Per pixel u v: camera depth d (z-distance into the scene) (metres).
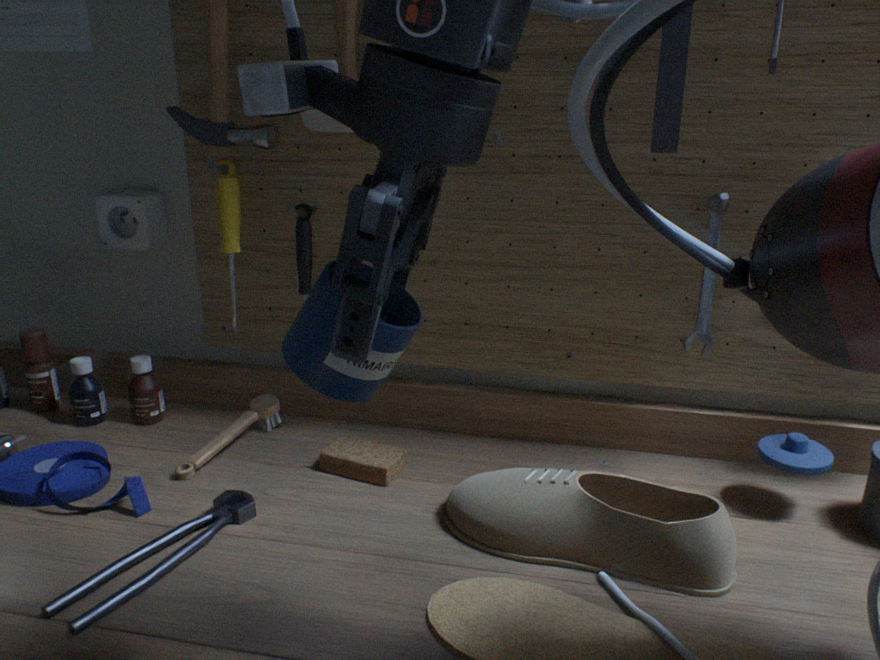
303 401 0.969
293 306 0.932
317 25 0.811
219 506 0.755
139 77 0.889
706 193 0.791
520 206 0.834
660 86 0.722
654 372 0.869
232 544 0.720
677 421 0.878
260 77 0.375
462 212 0.850
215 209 0.908
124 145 0.923
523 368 0.900
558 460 0.880
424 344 0.915
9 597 0.646
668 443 0.890
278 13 0.815
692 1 0.210
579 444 0.913
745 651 0.585
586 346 0.875
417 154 0.384
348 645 0.598
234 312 0.895
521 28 0.383
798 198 0.395
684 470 0.862
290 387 0.966
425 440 0.922
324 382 0.445
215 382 0.986
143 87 0.892
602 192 0.812
